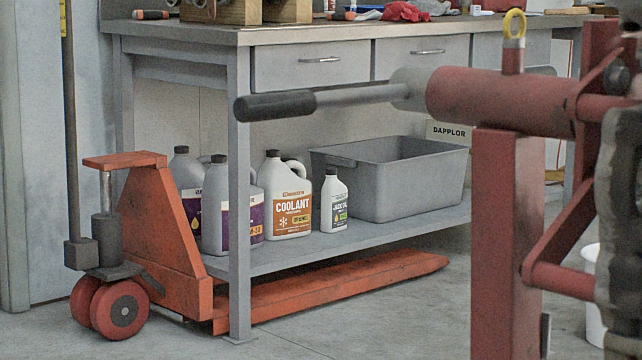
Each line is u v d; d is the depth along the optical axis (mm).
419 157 3594
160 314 3209
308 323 3143
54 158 3224
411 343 2986
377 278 3420
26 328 3074
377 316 3212
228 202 3103
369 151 3946
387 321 3168
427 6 3691
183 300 2970
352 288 3343
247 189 2906
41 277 3260
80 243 2893
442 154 3698
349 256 3870
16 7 3057
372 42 3168
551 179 4716
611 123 931
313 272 3411
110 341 2976
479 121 1227
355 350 2927
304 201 3349
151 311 3236
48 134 3196
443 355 2897
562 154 5184
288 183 3299
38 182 3199
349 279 3340
